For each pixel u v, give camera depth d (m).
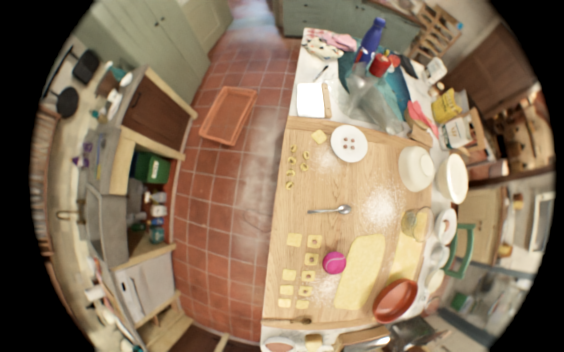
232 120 1.400
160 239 1.061
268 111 1.411
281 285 0.377
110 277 0.311
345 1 0.844
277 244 0.399
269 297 0.371
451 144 0.396
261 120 1.397
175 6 0.475
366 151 0.421
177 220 1.251
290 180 0.425
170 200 1.186
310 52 0.518
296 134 0.445
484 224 0.663
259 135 1.374
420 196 0.416
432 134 0.478
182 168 1.330
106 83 0.360
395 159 0.435
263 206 1.281
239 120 1.399
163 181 1.136
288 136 0.444
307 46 0.510
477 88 0.754
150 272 0.760
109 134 0.462
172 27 0.631
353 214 0.410
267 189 1.300
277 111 1.412
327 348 0.343
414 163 0.380
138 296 0.487
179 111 1.111
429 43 0.999
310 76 0.507
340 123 0.451
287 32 1.462
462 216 1.063
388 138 0.445
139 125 0.689
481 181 0.951
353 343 0.292
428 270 0.390
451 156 0.359
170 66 0.885
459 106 0.345
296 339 0.357
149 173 0.933
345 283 0.376
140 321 0.380
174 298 0.978
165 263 0.994
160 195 1.095
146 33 0.419
